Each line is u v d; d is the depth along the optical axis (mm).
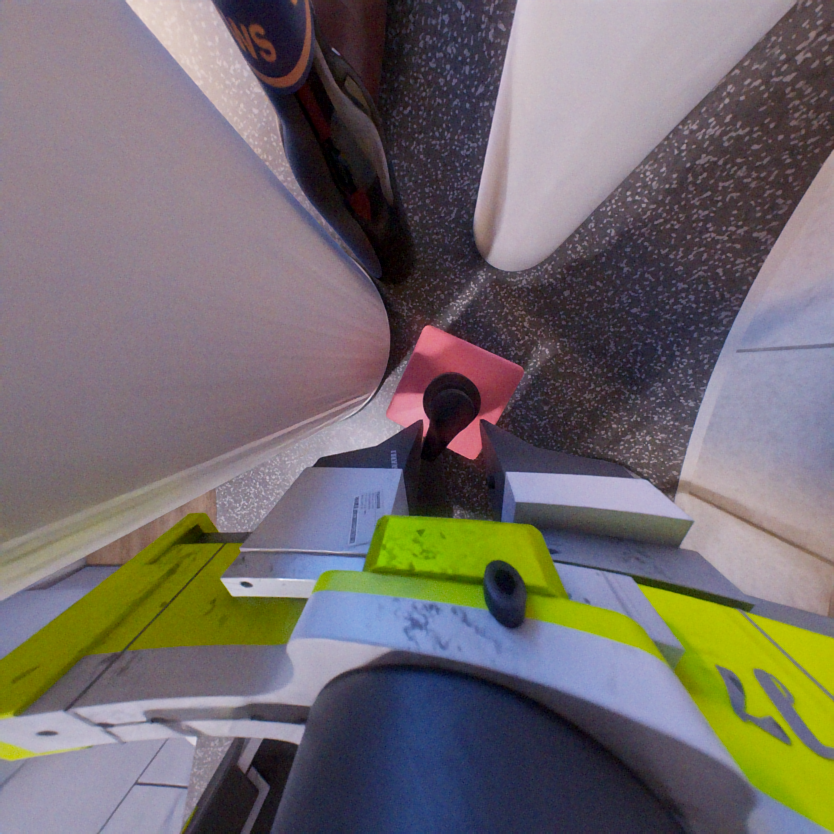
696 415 250
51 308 50
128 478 72
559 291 249
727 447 232
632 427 259
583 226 238
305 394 133
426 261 264
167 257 63
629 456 264
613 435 263
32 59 54
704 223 227
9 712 53
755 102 217
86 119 57
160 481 82
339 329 152
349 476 77
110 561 1695
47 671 56
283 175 275
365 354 205
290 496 72
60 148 53
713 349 239
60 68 57
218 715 52
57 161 52
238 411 93
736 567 230
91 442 60
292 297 106
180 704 50
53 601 1483
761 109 217
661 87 101
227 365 81
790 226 222
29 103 52
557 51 101
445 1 234
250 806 117
